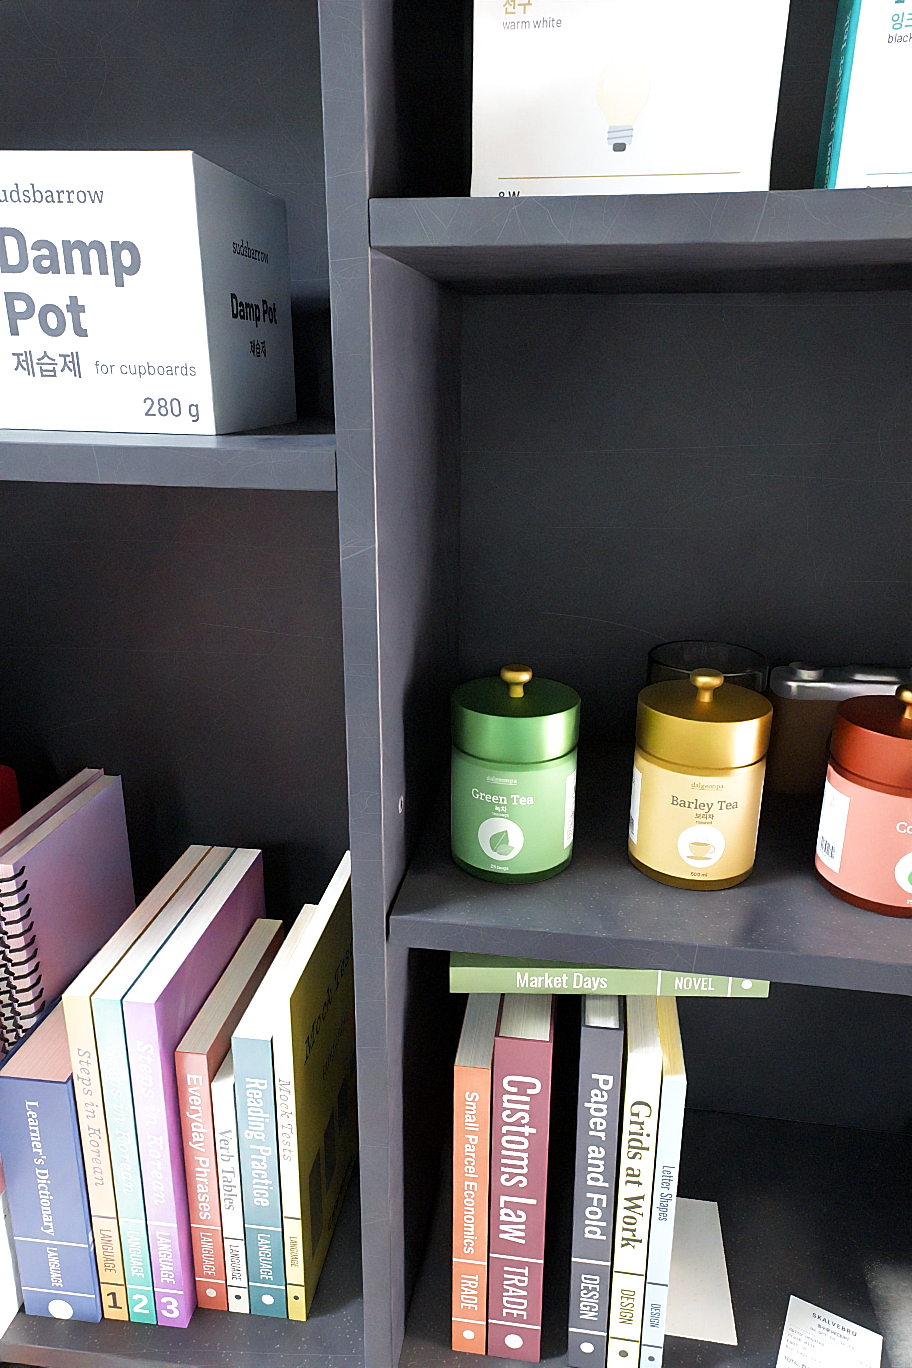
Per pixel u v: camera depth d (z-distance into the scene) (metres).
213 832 0.814
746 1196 0.749
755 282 0.549
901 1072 0.794
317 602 0.733
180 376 0.490
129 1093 0.588
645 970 0.560
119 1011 0.569
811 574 0.675
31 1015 0.644
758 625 0.692
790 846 0.577
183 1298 0.638
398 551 0.482
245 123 0.633
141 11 0.621
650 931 0.488
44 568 0.756
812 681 0.621
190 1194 0.629
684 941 0.480
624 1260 0.589
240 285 0.518
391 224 0.389
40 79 0.643
